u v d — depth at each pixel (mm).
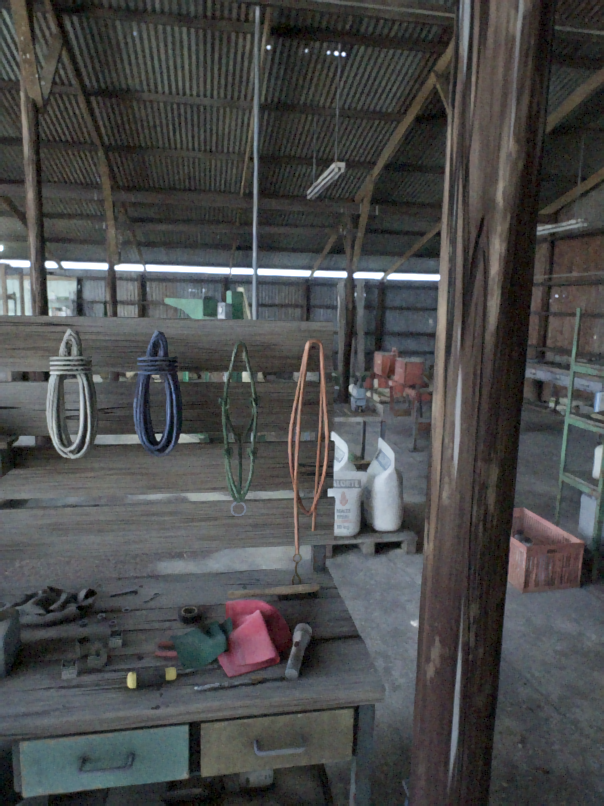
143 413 1499
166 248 11376
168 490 1647
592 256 8653
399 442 7020
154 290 12503
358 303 13014
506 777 2060
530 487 5390
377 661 2710
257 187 4881
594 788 2022
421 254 11931
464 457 864
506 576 934
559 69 6046
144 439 1500
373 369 8252
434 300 13610
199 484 1659
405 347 13690
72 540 1625
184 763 1204
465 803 972
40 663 1312
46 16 5176
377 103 6595
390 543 4050
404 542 3903
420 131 7196
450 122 825
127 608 1549
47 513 1600
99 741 1163
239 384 1629
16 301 11911
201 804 1627
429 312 13655
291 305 12910
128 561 3669
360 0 4670
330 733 1252
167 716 1181
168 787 1681
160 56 5738
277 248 11416
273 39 5499
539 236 10005
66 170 8101
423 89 6165
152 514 1651
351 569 3640
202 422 1630
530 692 2518
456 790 967
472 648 920
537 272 10057
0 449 1466
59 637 1413
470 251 814
